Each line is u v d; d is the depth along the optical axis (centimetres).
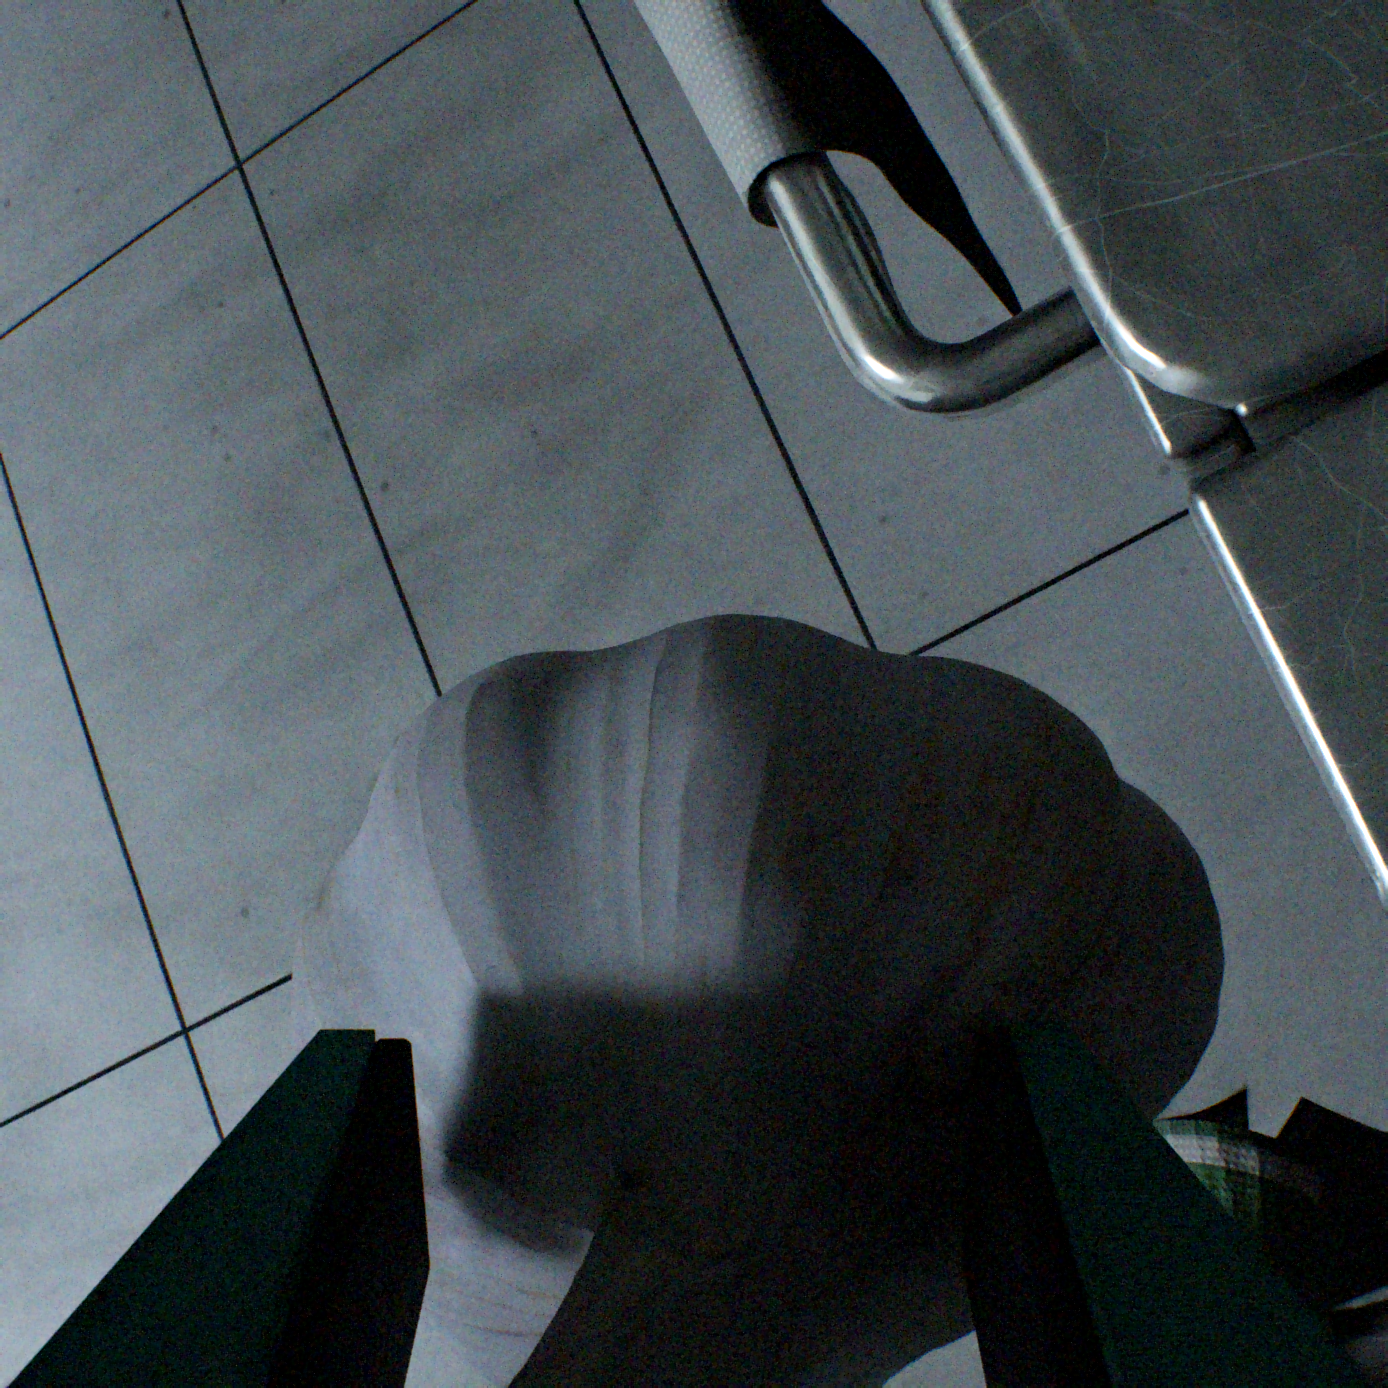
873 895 10.1
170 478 146.1
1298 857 110.1
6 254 155.6
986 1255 9.5
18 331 154.1
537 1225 10.5
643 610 128.7
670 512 128.6
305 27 145.2
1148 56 26.6
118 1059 143.0
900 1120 10.2
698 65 39.6
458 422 136.0
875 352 37.6
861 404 123.8
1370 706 24.5
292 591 140.4
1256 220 25.8
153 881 143.1
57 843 147.3
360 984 11.0
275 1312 7.7
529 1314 10.9
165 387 147.2
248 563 142.3
